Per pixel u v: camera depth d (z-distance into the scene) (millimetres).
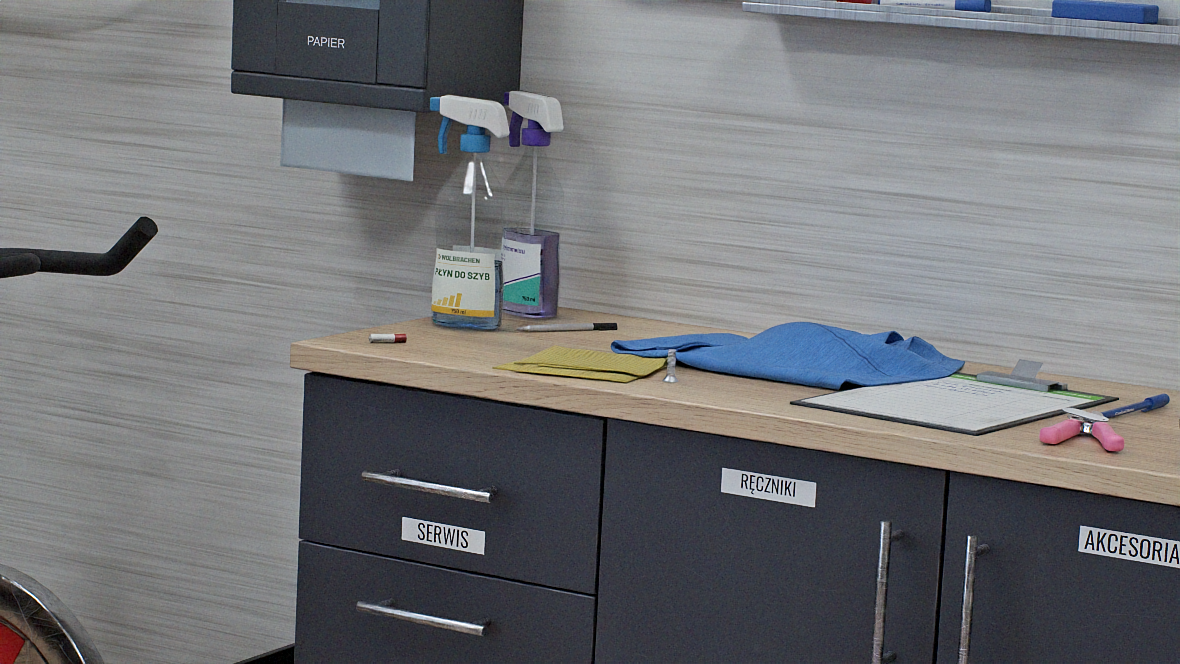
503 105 3716
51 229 4160
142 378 4106
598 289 3722
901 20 3395
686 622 3157
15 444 4236
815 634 3081
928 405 3145
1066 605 2936
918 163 3485
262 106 3954
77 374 4164
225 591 4072
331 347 3343
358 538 3362
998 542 2966
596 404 3168
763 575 3104
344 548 3379
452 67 3602
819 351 3348
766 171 3586
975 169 3449
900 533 3009
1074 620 2934
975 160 3448
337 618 3388
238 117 3976
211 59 3988
